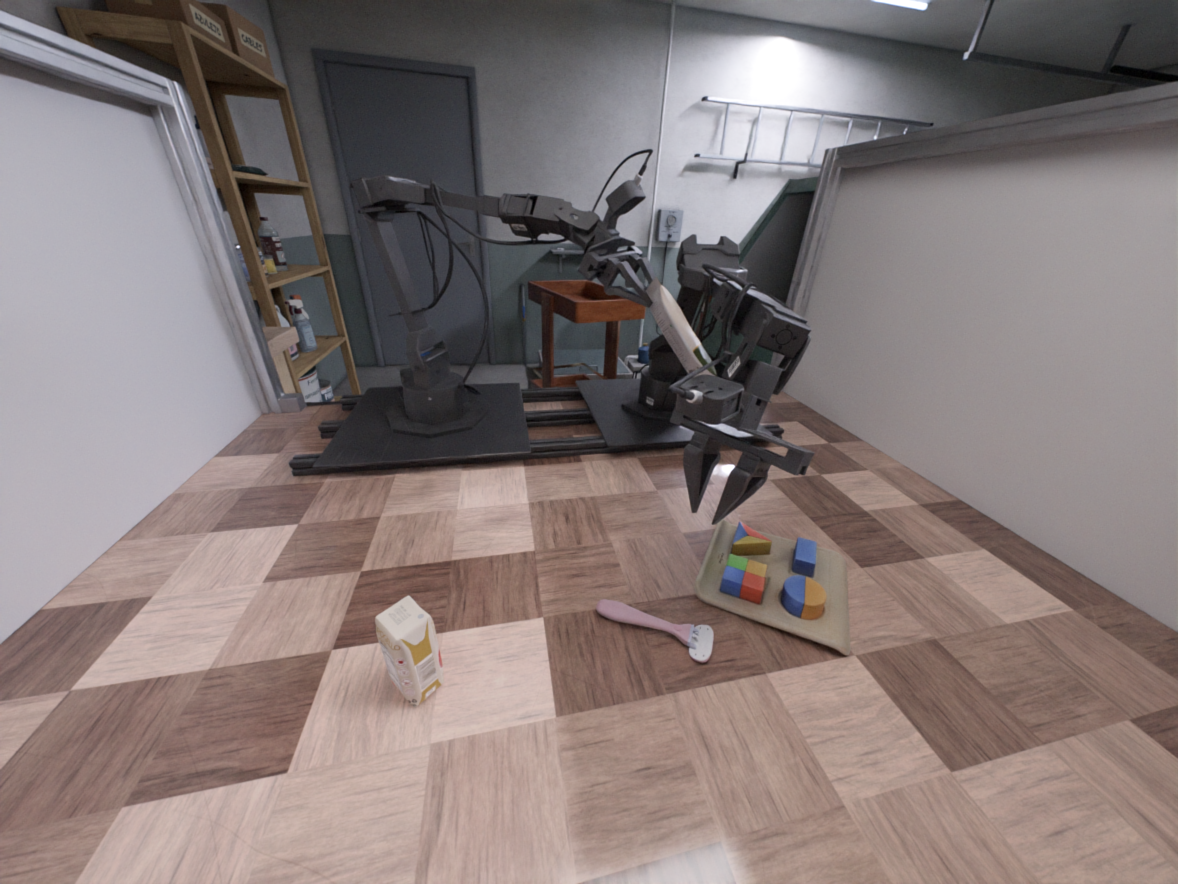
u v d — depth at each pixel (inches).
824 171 39.42
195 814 13.08
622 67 117.90
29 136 20.04
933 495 31.11
